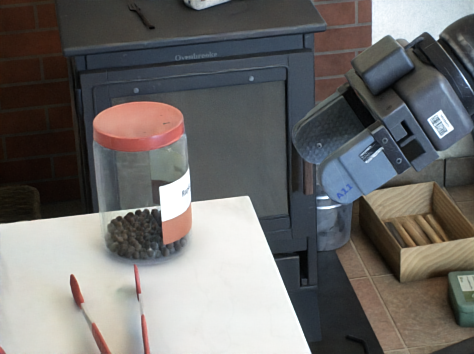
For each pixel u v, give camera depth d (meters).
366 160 0.956
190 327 1.334
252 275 1.419
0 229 1.531
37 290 1.409
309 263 2.798
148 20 2.580
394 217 3.385
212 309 1.362
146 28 2.553
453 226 3.277
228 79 2.559
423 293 3.074
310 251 2.785
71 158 3.323
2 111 3.238
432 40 0.970
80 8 2.668
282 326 1.330
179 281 1.414
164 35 2.515
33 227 1.532
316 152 1.030
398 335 2.927
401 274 3.105
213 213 1.545
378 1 3.284
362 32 3.311
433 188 3.378
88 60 2.520
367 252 3.249
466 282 3.004
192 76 2.544
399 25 3.322
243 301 1.374
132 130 1.397
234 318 1.346
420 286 3.101
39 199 3.129
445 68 0.958
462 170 3.521
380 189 3.344
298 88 2.593
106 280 1.421
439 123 0.953
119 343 1.314
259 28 2.530
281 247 2.769
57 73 3.220
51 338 1.326
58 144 3.301
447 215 3.307
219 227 1.515
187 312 1.359
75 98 2.602
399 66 0.964
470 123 0.960
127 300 1.384
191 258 1.456
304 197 2.699
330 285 3.117
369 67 0.962
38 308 1.377
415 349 2.875
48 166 3.322
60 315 1.363
